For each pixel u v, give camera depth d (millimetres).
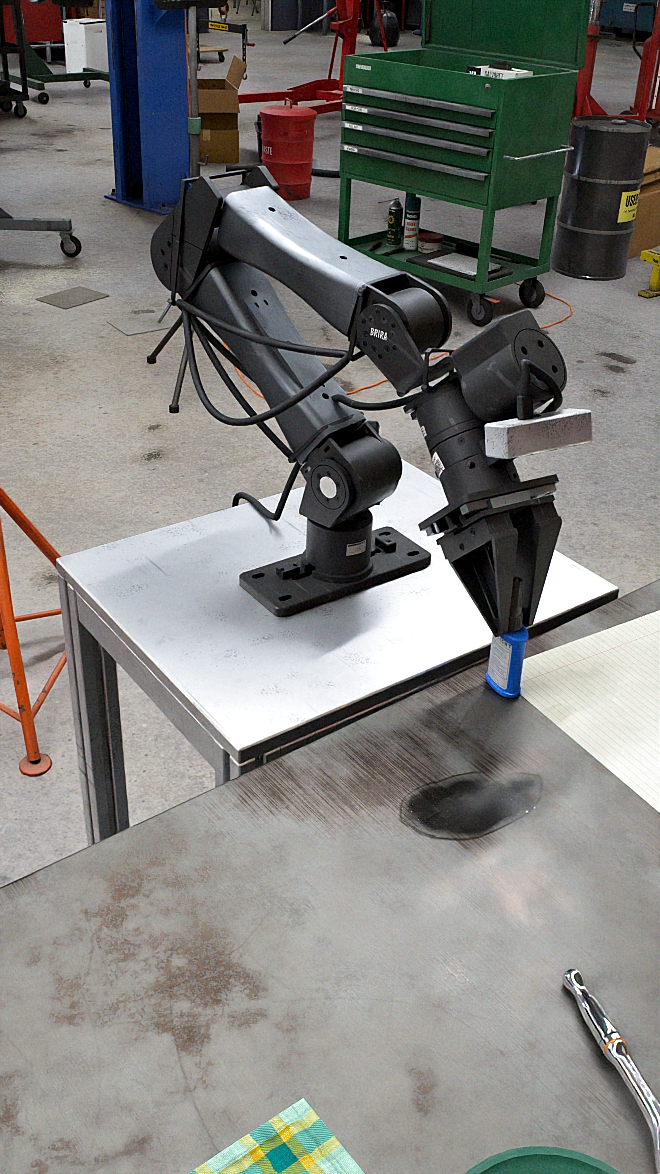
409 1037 651
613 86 11227
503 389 836
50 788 2105
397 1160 585
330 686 935
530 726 904
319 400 1001
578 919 733
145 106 5654
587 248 5102
